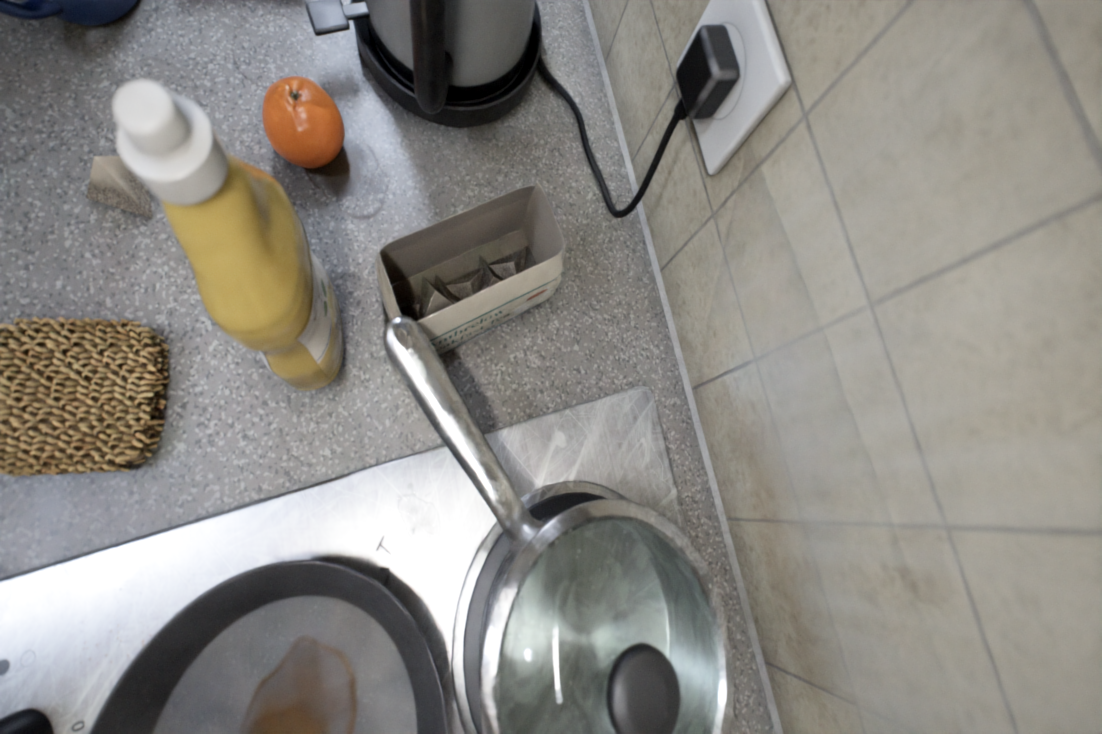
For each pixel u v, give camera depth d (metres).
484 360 0.400
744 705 0.392
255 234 0.214
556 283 0.392
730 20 0.309
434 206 0.419
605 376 0.425
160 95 0.161
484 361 0.400
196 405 0.338
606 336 0.435
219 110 0.389
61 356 0.306
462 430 0.296
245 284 0.221
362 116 0.420
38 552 0.298
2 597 0.285
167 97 0.162
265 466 0.341
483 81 0.420
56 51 0.366
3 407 0.293
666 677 0.242
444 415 0.295
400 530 0.349
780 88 0.281
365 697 0.310
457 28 0.370
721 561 0.415
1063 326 0.183
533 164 0.455
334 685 0.307
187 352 0.344
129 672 0.261
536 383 0.407
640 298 0.453
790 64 0.281
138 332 0.319
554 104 0.477
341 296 0.381
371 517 0.346
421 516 0.355
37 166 0.346
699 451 0.433
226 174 0.194
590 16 0.511
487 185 0.437
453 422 0.296
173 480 0.325
